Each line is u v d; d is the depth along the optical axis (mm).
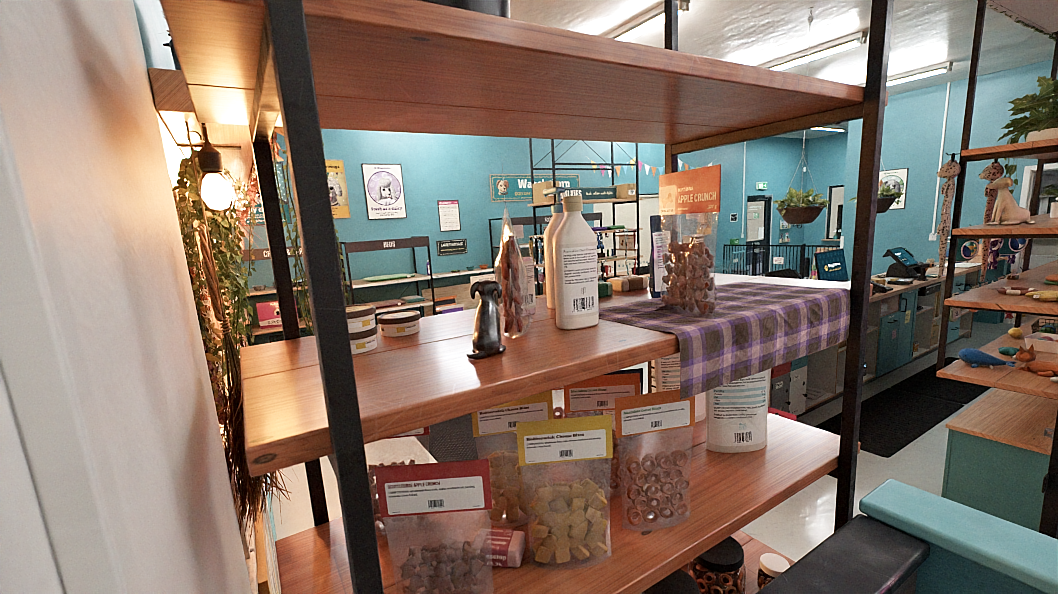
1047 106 2538
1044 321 3279
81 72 340
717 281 1141
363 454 421
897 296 4688
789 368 3715
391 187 6274
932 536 815
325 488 3378
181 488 427
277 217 771
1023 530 800
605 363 601
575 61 530
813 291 926
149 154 594
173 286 594
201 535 485
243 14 372
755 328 753
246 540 1079
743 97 757
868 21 4147
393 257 6416
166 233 617
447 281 6883
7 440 159
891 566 777
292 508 3158
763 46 4602
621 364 616
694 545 756
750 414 1012
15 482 160
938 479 3033
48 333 167
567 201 714
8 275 160
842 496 996
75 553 179
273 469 407
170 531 359
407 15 418
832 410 4121
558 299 737
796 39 4471
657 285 959
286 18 348
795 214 3976
